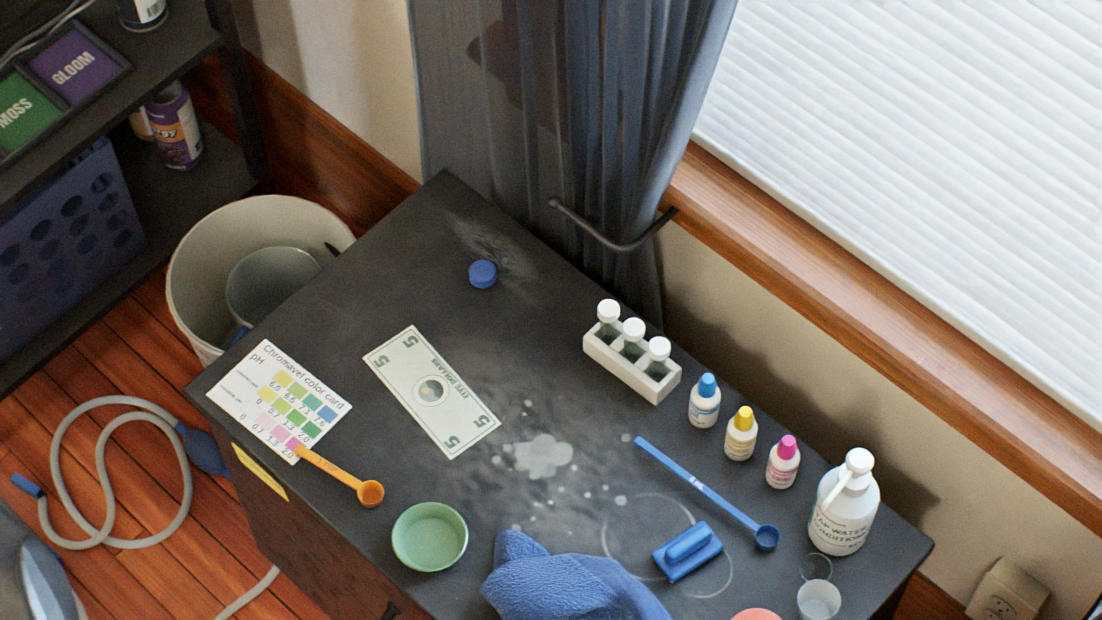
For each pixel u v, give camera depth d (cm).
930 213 154.2
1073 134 131.6
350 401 175.8
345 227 220.4
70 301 228.5
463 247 186.1
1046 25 126.5
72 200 238.9
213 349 210.6
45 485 226.5
